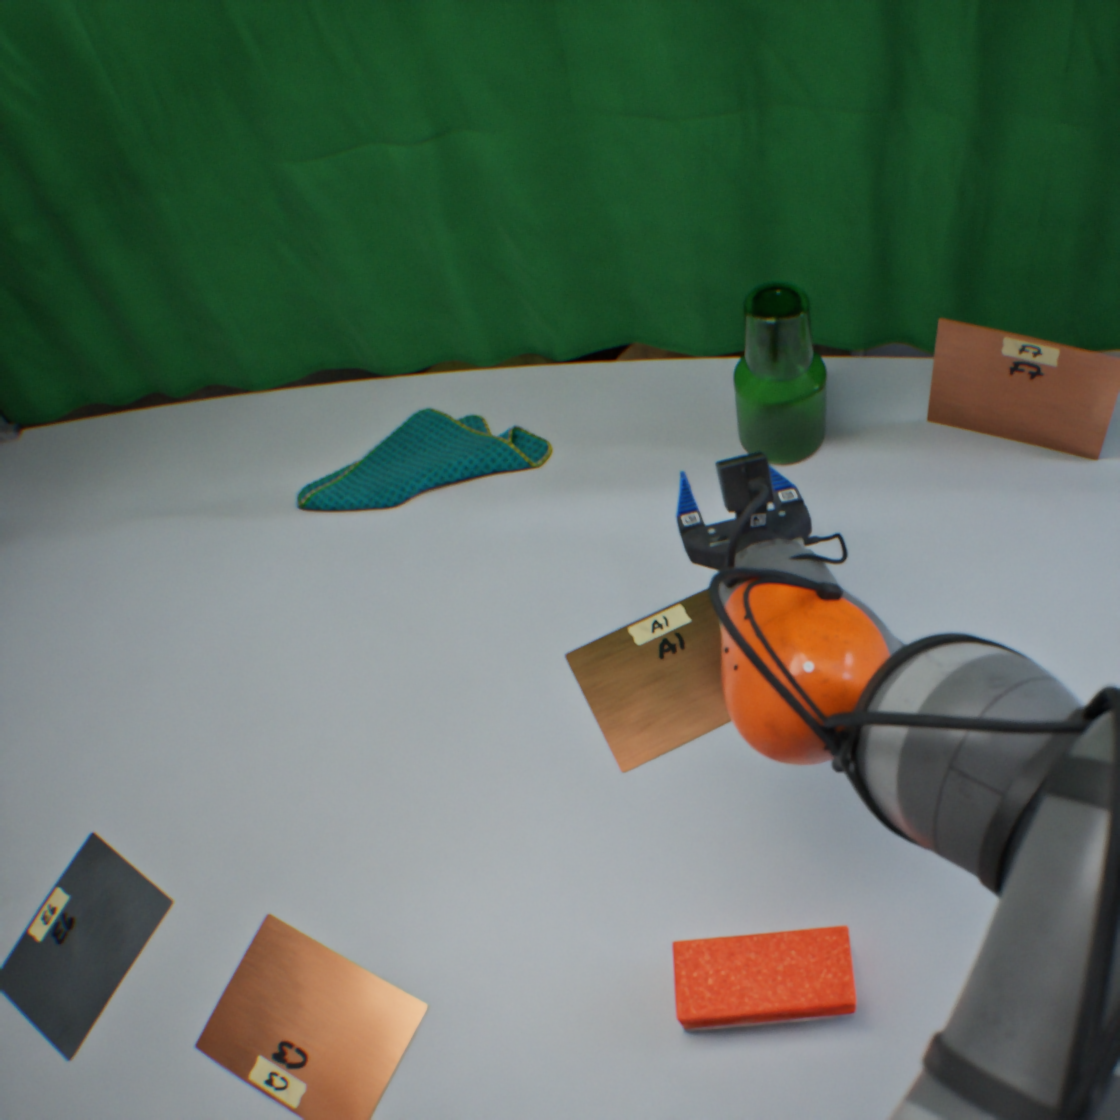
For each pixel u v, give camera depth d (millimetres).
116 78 781
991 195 1015
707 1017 870
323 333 1173
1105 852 416
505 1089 887
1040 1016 441
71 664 1066
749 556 860
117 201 936
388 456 1161
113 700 1045
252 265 1053
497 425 1181
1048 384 1076
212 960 930
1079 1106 412
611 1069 895
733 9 810
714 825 983
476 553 1108
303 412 1204
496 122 904
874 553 1100
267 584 1100
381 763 1010
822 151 966
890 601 1077
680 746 1014
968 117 913
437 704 1035
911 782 630
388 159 940
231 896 956
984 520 1117
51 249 982
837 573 1090
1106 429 1107
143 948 934
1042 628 1064
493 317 1158
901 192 1018
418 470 1131
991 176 991
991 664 631
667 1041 905
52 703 1046
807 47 856
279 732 1026
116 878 961
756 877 963
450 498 1139
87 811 993
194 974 925
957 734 608
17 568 1127
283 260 1059
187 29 763
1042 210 1014
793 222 1061
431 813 989
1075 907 443
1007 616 1069
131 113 823
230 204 971
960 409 1144
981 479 1140
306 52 804
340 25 787
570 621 1071
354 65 831
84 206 930
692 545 934
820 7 813
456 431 1173
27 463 1200
